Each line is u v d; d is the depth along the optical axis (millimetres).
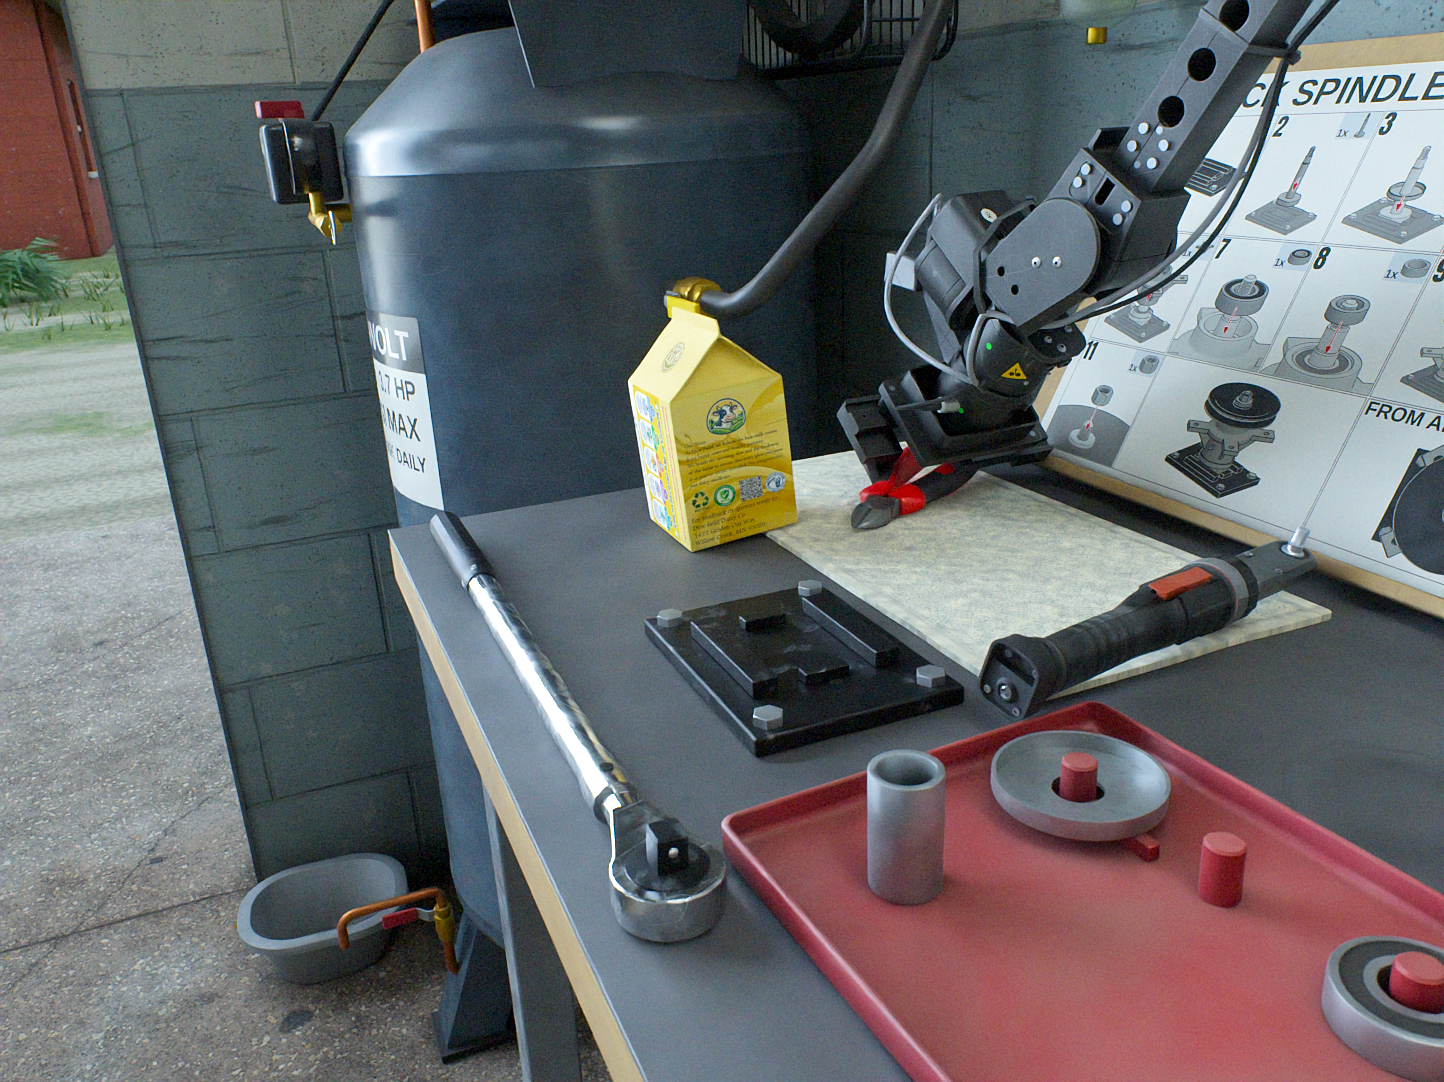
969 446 787
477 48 1089
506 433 1123
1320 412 685
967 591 659
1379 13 746
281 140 1239
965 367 755
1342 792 460
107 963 1723
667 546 768
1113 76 972
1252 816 437
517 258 1059
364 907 1437
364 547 1685
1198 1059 330
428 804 1852
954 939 383
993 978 365
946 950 378
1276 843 424
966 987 362
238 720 1689
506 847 866
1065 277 653
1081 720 508
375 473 1659
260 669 1679
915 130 1258
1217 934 379
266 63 1450
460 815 1370
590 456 1121
